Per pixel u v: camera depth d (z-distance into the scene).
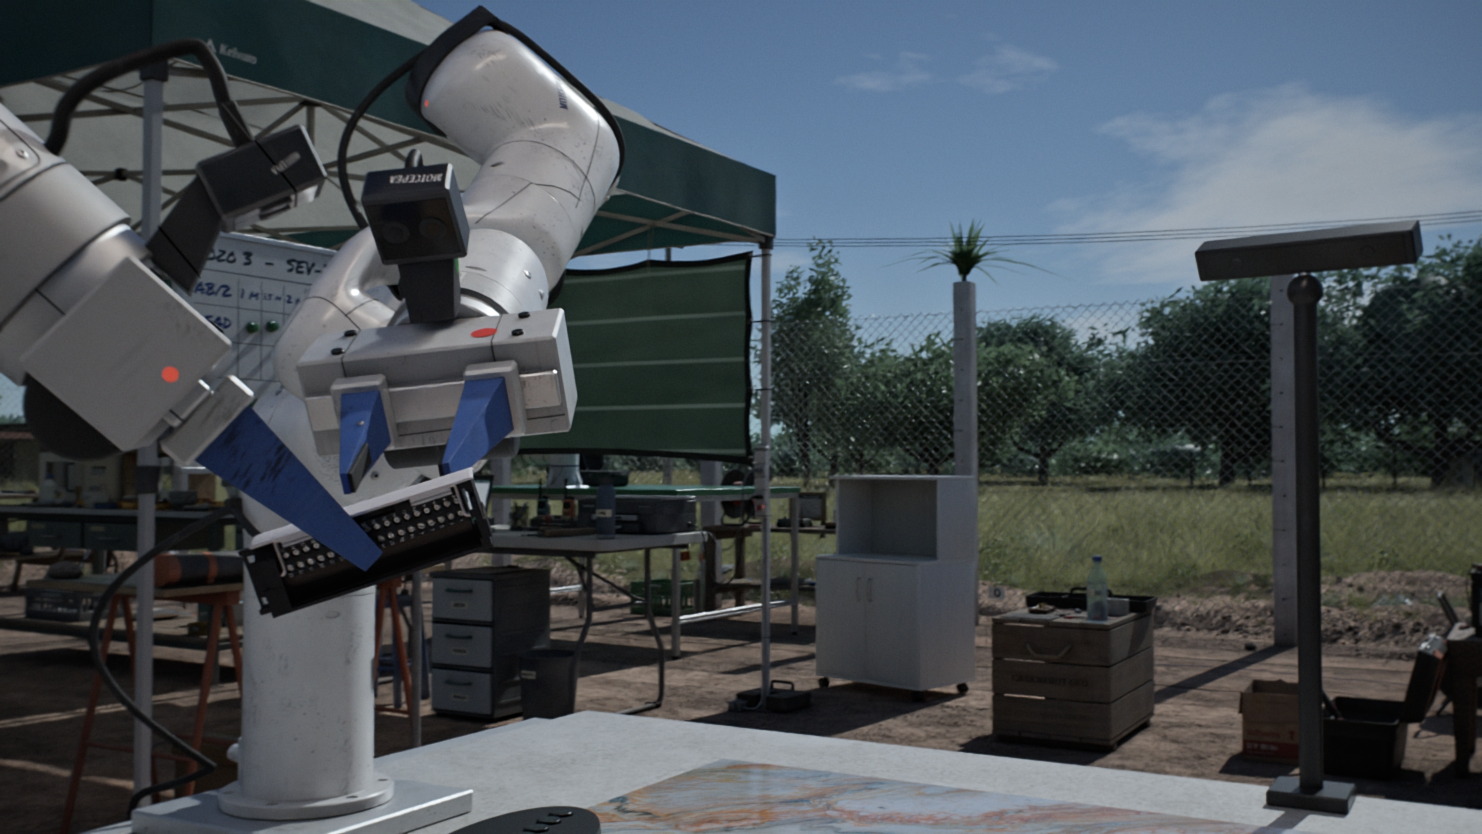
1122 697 5.016
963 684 6.146
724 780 1.156
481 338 0.662
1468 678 4.493
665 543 5.501
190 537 6.777
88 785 4.369
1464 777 4.501
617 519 5.586
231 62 3.430
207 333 0.466
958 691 6.155
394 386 0.660
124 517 6.650
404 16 4.775
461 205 0.674
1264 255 1.119
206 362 0.466
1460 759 4.505
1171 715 5.613
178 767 3.877
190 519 6.404
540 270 0.813
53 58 3.426
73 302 0.477
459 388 0.658
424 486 0.535
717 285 5.927
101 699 5.960
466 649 5.476
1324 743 4.543
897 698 6.011
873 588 6.063
